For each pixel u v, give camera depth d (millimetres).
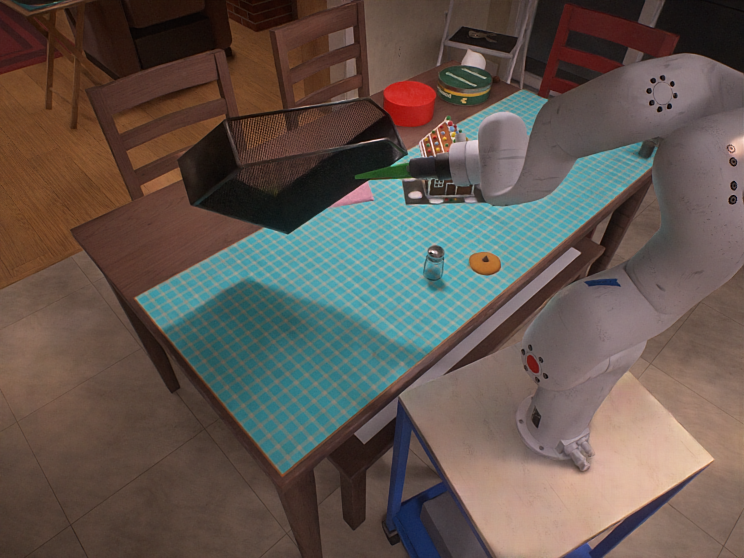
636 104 530
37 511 1555
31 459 1666
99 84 3185
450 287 1194
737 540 1528
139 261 1238
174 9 3228
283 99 1868
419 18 2973
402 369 1039
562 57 2021
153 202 1393
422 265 1242
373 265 1240
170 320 1115
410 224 1345
